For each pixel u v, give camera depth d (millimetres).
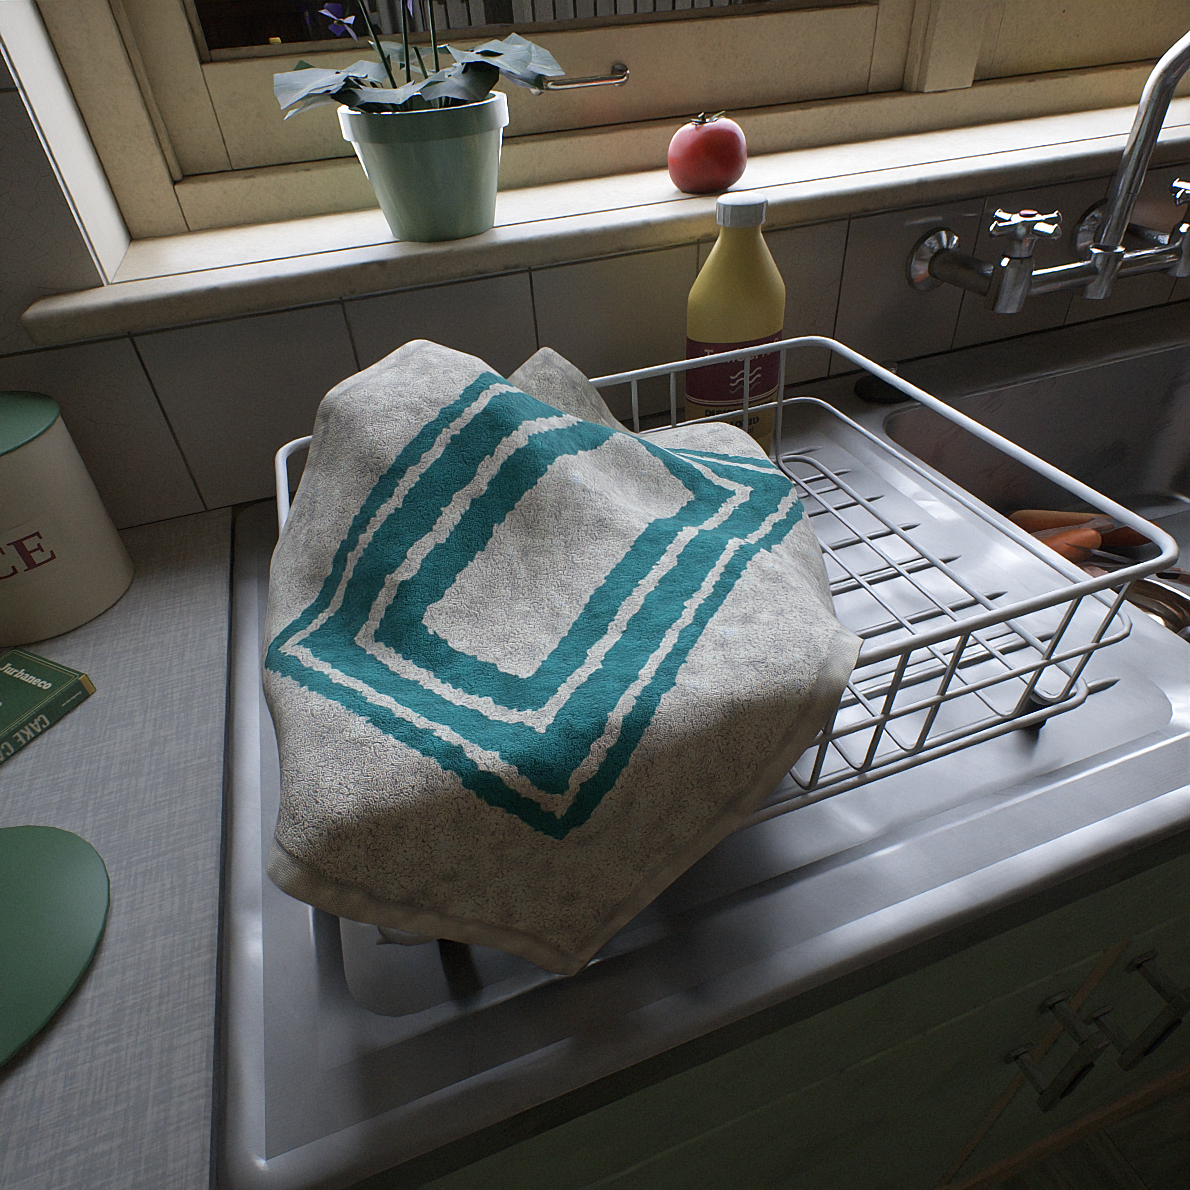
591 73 707
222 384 595
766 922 344
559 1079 299
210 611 541
